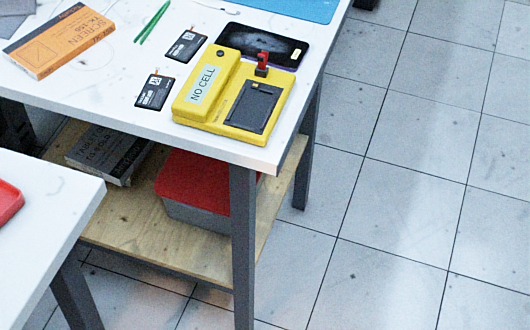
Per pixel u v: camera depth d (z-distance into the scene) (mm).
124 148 1450
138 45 1122
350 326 1656
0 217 858
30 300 818
